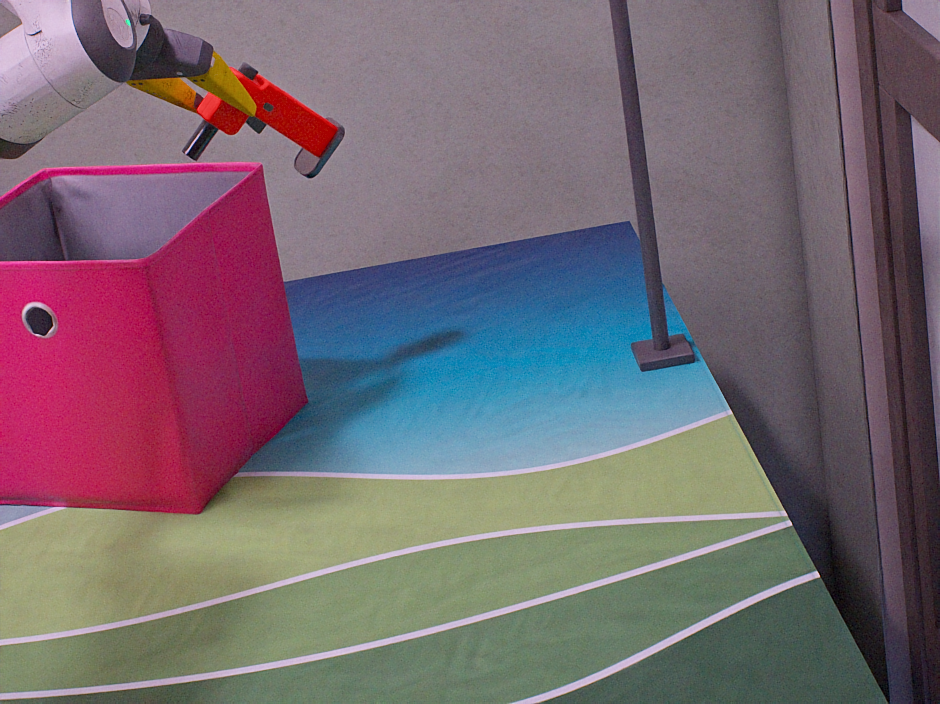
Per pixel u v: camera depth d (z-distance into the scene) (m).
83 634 2.192
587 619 2.080
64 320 2.343
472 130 3.070
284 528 2.334
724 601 2.074
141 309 2.308
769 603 2.059
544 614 2.100
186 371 2.354
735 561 2.138
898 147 2.726
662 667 1.987
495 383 2.586
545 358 2.630
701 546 2.173
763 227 3.167
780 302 3.211
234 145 3.040
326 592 2.198
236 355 2.463
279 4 2.979
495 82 3.050
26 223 2.577
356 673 2.053
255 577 2.247
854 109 2.837
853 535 3.195
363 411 2.569
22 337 2.370
